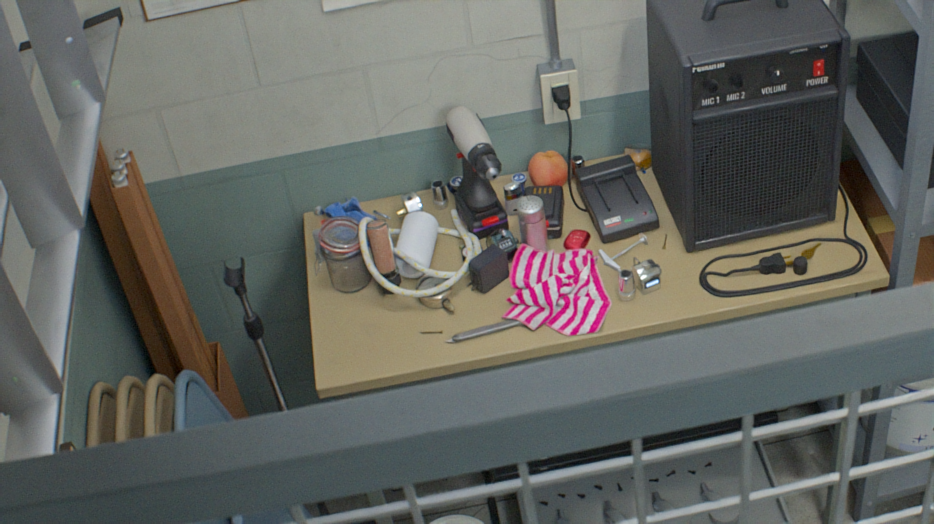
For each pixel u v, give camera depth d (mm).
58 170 1552
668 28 2210
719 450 3128
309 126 2394
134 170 2204
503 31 2375
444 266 2416
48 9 1704
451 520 2844
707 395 527
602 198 2478
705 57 2145
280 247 2572
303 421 503
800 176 2386
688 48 2164
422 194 2563
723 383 525
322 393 2205
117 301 2440
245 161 2405
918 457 631
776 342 535
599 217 2448
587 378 521
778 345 534
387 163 2507
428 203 2544
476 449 512
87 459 485
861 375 546
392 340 2280
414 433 500
